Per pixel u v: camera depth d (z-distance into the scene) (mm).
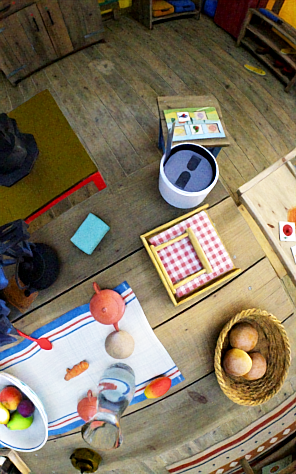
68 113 1486
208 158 524
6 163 579
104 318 494
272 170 594
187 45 1603
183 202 539
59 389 520
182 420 507
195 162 514
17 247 401
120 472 1101
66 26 1249
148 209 591
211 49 1598
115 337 484
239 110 1485
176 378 526
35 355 534
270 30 1341
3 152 566
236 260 571
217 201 594
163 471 1102
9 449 470
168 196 548
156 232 554
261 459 1088
